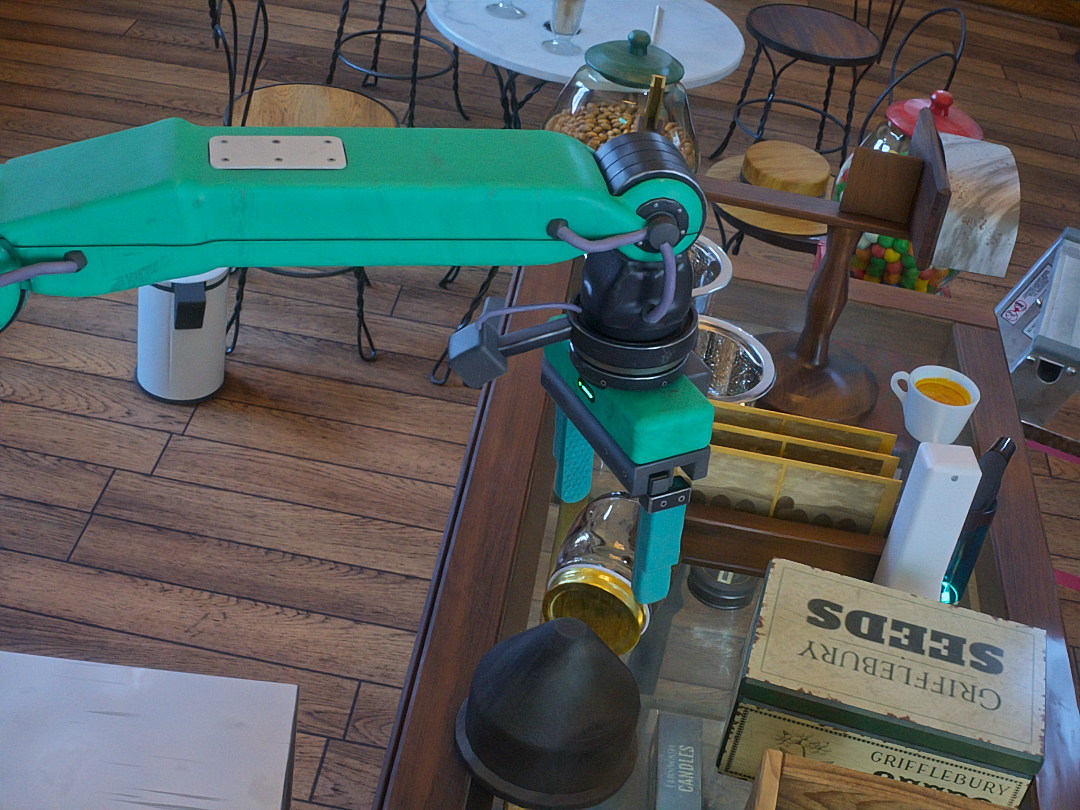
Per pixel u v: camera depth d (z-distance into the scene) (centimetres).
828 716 101.3
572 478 97.3
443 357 328.4
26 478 285.7
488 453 131.8
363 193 74.8
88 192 72.9
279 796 120.2
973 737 99.7
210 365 308.8
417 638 115.1
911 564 116.8
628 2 313.3
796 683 101.6
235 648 259.4
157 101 416.2
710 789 249.5
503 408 137.3
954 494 113.1
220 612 265.7
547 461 138.2
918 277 180.0
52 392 307.6
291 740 125.2
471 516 124.9
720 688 268.4
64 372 313.4
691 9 315.5
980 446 143.3
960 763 100.8
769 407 142.2
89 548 273.3
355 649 263.5
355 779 240.8
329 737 246.9
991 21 569.7
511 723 100.0
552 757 99.6
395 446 309.7
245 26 464.3
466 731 104.5
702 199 80.0
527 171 77.7
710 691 267.5
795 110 471.1
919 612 109.0
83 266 73.3
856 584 110.5
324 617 268.5
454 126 427.7
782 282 162.3
